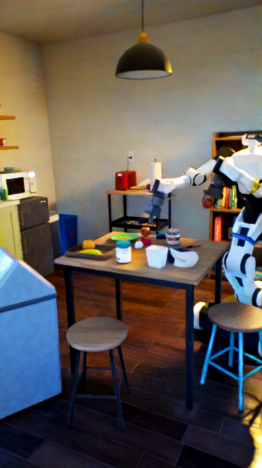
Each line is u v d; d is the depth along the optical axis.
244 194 2.499
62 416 2.025
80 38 4.114
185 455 1.770
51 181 4.709
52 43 4.280
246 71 3.469
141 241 2.377
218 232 3.680
